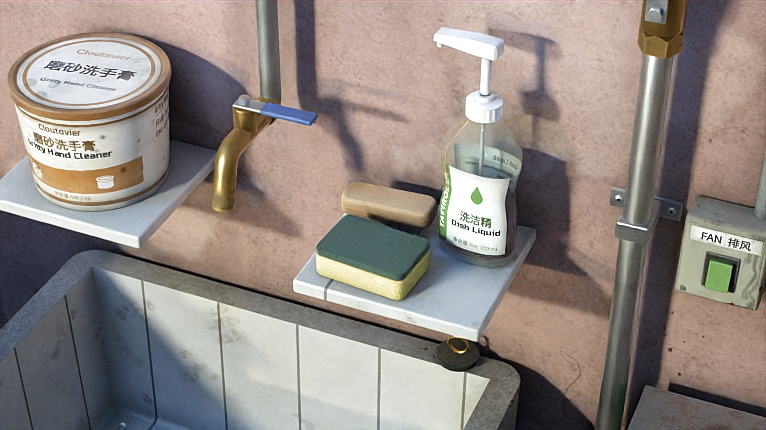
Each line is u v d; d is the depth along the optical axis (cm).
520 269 147.0
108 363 175.2
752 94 125.6
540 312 149.1
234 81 148.4
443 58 136.5
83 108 137.6
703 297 134.6
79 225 143.8
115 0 148.8
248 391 167.6
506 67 134.3
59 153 140.5
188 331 166.3
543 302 148.2
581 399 153.5
